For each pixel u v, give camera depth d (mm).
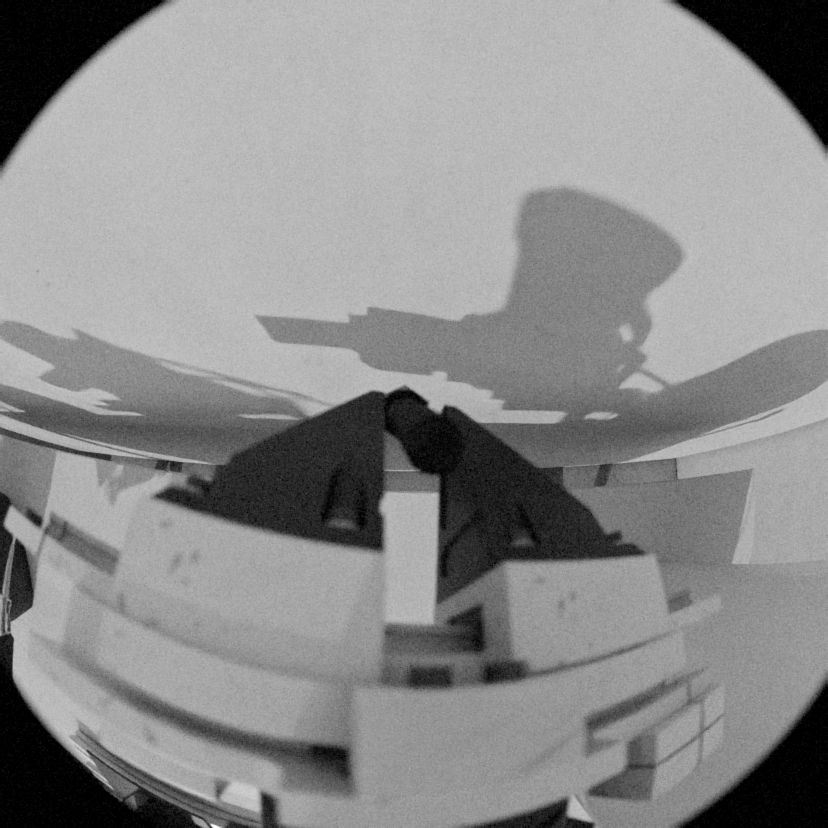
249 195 63
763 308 89
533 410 291
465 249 92
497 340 154
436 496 255
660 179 51
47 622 146
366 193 69
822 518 369
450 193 70
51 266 54
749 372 168
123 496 219
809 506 440
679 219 62
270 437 69
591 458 836
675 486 280
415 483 1060
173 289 95
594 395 243
